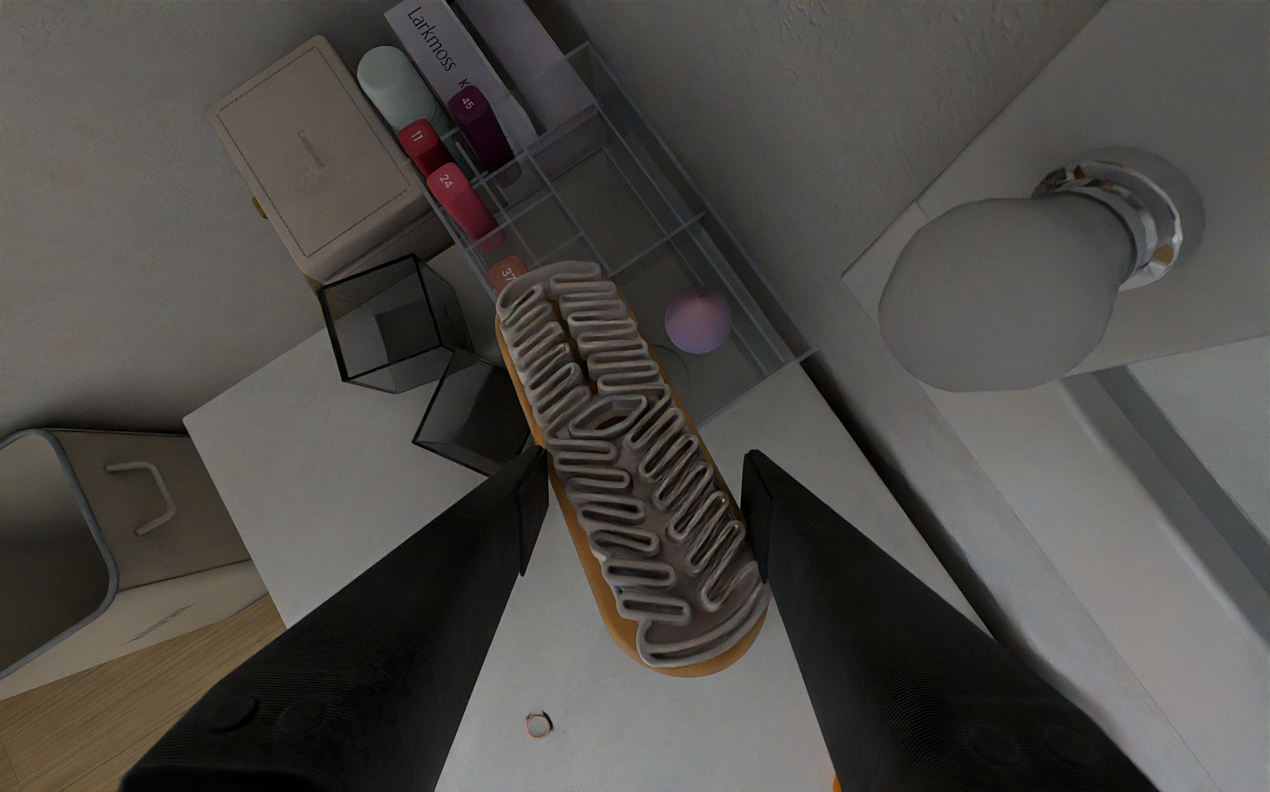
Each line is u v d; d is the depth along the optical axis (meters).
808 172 0.307
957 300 0.106
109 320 0.691
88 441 0.775
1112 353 0.143
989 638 0.072
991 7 0.164
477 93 0.290
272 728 0.056
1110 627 0.217
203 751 0.054
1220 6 0.087
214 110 0.469
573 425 0.148
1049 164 0.128
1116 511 0.176
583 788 0.409
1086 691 0.370
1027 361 0.106
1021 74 0.168
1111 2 0.100
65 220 0.549
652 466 0.147
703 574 0.133
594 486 0.141
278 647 0.068
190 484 0.892
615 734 0.412
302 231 0.449
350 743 0.057
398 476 0.448
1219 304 0.113
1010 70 0.170
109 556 0.705
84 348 0.708
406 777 0.066
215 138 0.562
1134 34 0.099
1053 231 0.100
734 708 0.409
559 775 0.411
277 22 0.500
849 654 0.074
